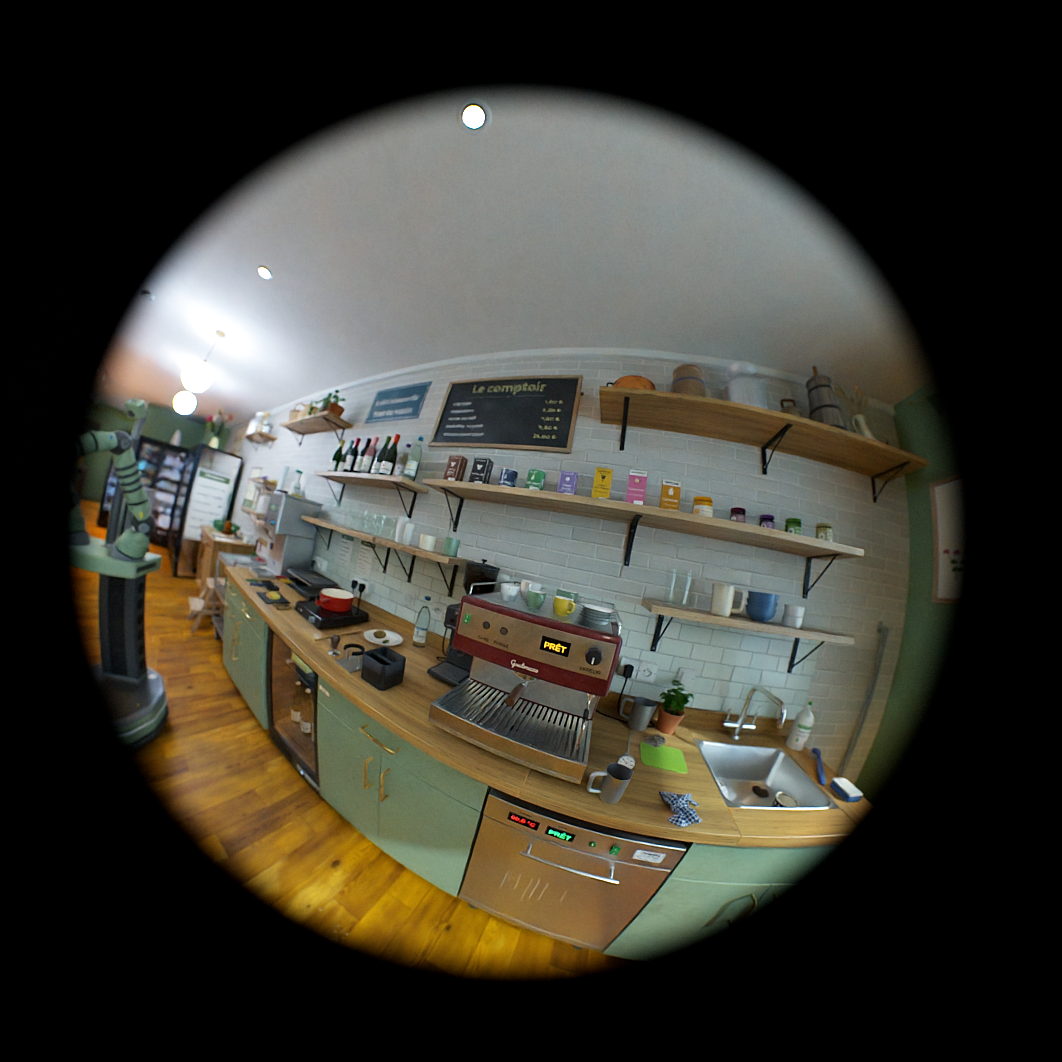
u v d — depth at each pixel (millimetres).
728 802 420
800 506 861
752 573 911
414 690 869
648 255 682
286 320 1211
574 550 1193
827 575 769
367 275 942
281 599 1215
